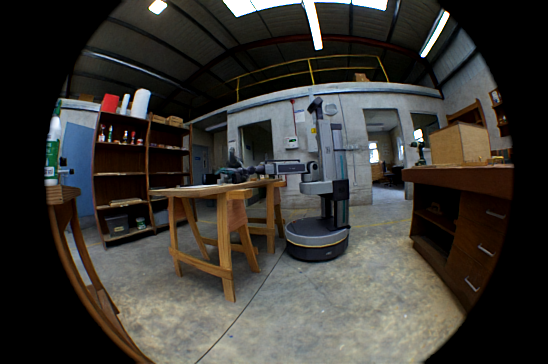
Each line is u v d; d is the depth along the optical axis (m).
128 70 2.265
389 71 3.657
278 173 1.198
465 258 0.204
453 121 1.670
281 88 7.144
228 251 0.732
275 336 0.418
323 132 1.181
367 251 1.110
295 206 3.227
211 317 0.508
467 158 0.410
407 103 2.337
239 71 5.282
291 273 0.998
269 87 7.122
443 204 0.806
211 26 2.589
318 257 1.090
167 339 0.232
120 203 1.131
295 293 0.760
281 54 4.169
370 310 0.465
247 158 3.998
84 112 0.813
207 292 0.730
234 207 0.825
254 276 0.977
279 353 0.307
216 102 6.822
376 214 2.077
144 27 1.247
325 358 0.245
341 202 1.189
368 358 0.166
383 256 0.950
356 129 2.790
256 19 2.563
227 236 0.747
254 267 1.015
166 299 0.539
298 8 2.076
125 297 0.343
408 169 0.929
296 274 0.979
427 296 0.328
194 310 0.529
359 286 0.699
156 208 1.961
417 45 1.732
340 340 0.333
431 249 0.614
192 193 0.612
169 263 0.995
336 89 2.818
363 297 0.588
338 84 2.841
